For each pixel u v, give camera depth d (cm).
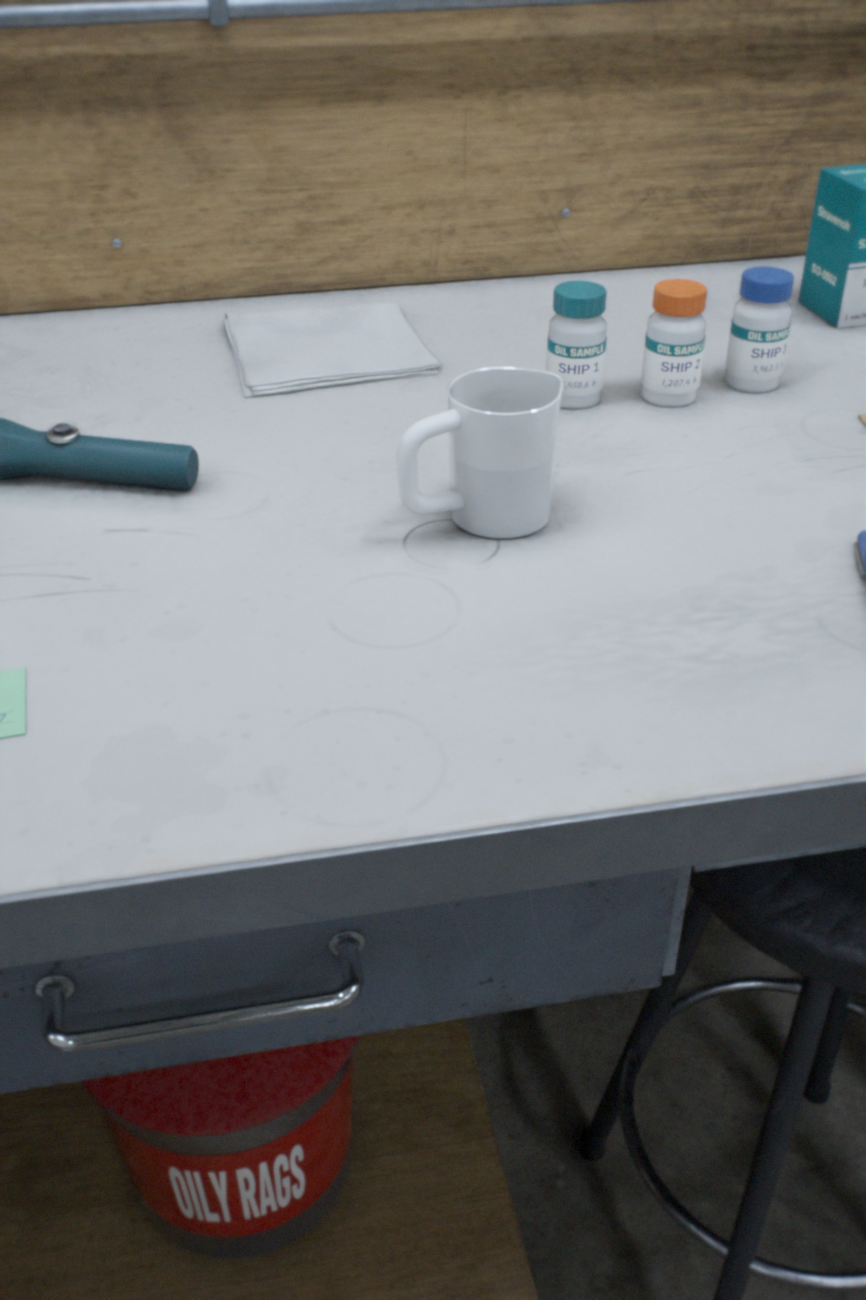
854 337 108.3
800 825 63.0
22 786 62.0
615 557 79.1
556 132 114.0
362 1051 139.0
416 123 111.2
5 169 107.1
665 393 96.3
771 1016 161.7
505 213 117.4
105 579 77.5
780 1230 138.3
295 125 109.4
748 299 95.5
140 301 115.8
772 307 95.4
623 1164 145.0
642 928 69.5
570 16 108.5
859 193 103.5
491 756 63.5
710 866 71.0
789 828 63.0
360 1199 124.8
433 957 67.6
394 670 69.6
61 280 113.3
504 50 109.1
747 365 97.9
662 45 111.3
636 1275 134.4
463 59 108.9
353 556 79.5
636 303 115.5
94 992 64.2
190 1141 105.6
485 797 61.0
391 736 64.9
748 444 91.8
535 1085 153.7
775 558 78.8
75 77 104.0
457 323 111.8
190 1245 119.3
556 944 68.9
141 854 58.1
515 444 76.7
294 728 65.5
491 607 74.6
